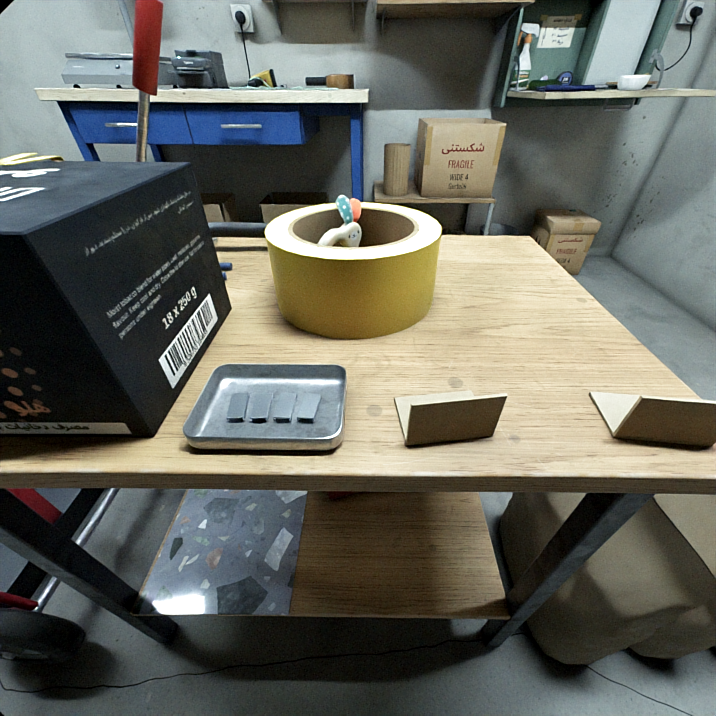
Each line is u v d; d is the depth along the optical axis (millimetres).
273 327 390
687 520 558
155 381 270
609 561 503
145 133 454
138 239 249
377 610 564
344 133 1819
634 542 487
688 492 254
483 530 665
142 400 254
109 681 648
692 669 659
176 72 1371
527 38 1522
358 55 1623
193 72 1370
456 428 257
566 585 561
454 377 324
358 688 637
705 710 612
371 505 706
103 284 216
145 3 373
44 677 652
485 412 250
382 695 630
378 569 612
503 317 406
